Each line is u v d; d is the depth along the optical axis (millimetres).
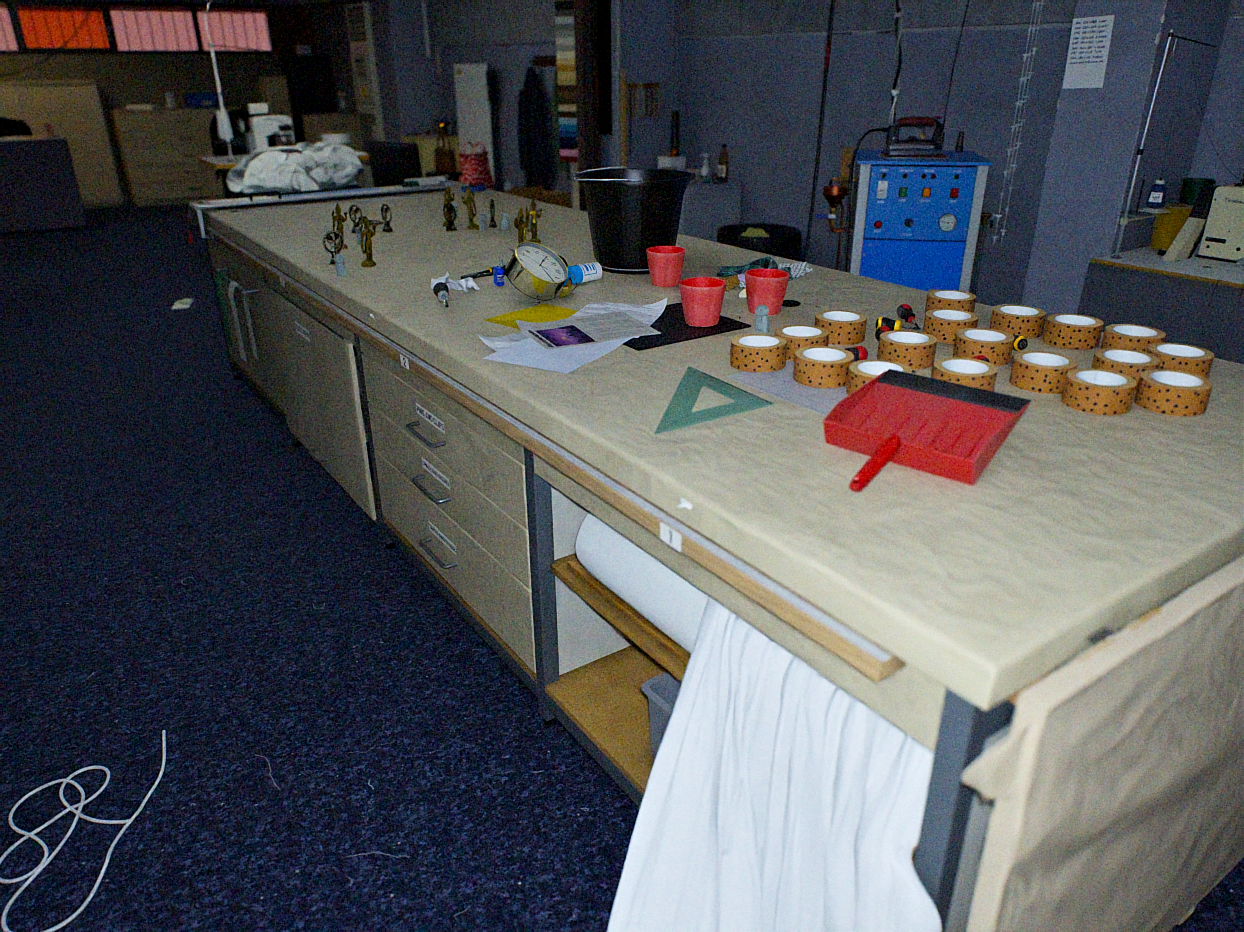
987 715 1009
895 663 1033
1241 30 2946
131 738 2025
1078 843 1062
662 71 5298
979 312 2182
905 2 3881
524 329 2058
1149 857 1269
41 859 1719
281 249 2967
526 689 2175
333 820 1803
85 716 2094
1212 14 2906
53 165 7968
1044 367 1638
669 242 2584
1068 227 3157
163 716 2093
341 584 2616
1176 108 2977
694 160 5356
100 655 2309
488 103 7071
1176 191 3165
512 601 2027
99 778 1912
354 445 2746
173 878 1677
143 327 5172
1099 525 1188
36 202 7989
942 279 3563
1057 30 3432
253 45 10018
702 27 4945
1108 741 1002
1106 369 1675
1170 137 3019
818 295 2351
